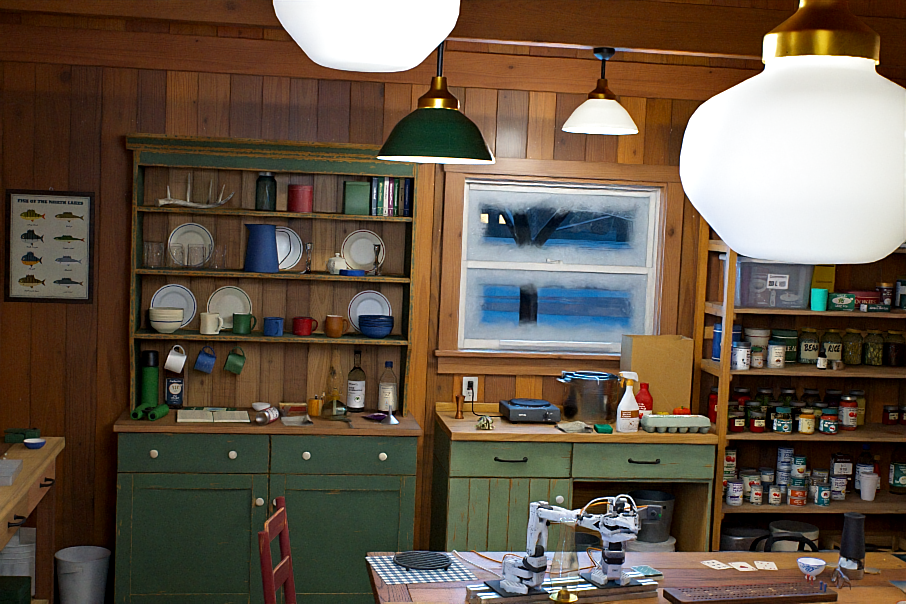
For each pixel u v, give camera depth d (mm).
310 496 5302
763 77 1193
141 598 5226
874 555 4061
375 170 5413
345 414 5623
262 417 5262
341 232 5688
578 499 5957
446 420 5579
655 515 3203
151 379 5498
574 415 5652
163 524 5221
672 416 5524
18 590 4617
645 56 5842
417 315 5788
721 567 3843
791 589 3567
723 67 5902
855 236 1147
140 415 5265
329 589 5348
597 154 5848
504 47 5741
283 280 5668
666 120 5883
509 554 3414
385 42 1665
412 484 5354
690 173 1207
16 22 5420
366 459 5315
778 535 4282
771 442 6098
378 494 5344
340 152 5363
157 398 5532
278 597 5310
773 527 5922
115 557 5196
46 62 5429
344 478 5309
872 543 6157
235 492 5253
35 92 5457
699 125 1199
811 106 1116
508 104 5766
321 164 5377
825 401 6023
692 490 5733
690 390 5758
